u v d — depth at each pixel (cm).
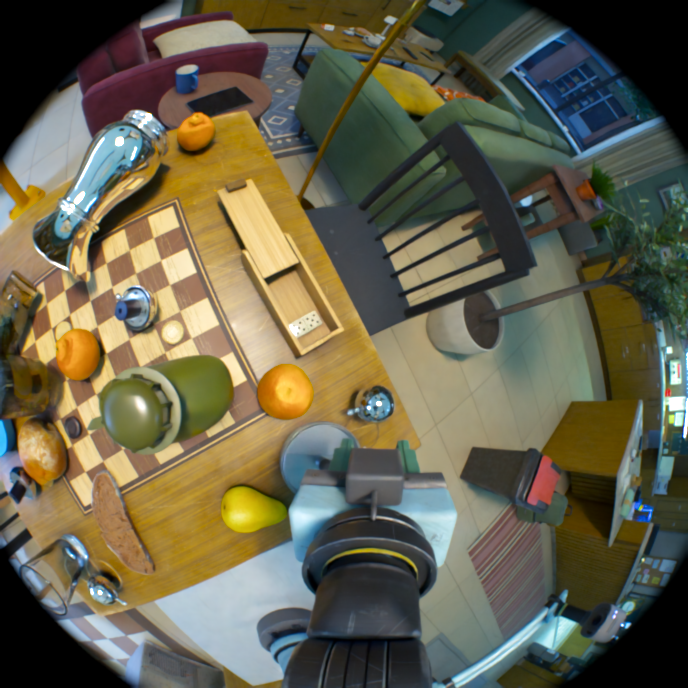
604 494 154.7
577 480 181.0
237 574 42.4
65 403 26.7
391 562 10.6
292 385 33.0
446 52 212.7
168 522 31.3
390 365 133.1
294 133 125.2
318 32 89.9
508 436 163.9
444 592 135.8
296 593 46.2
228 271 38.8
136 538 27.5
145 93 52.5
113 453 29.4
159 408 14.3
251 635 40.0
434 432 139.7
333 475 18.0
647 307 48.2
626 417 139.3
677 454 173.9
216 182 38.7
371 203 78.6
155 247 34.4
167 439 16.2
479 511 149.9
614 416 150.9
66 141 68.6
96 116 45.2
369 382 45.8
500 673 172.9
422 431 136.9
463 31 167.0
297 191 123.4
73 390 27.6
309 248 44.0
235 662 36.1
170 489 32.3
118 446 29.9
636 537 100.1
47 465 20.6
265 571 44.7
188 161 36.7
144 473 31.0
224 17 55.6
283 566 46.2
